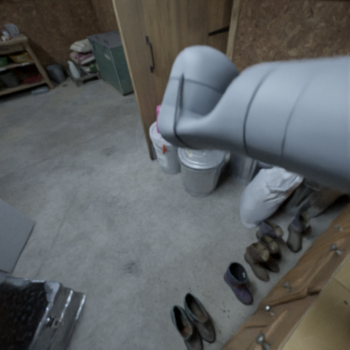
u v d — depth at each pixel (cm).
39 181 195.7
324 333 39.8
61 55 372.4
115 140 233.5
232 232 144.7
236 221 150.5
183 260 133.6
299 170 10.8
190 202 165.5
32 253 145.0
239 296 112.9
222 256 133.5
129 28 116.3
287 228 143.8
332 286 45.0
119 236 149.0
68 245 147.0
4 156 227.8
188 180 154.6
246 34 151.6
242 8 144.7
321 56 121.1
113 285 126.1
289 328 45.2
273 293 97.0
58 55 369.7
